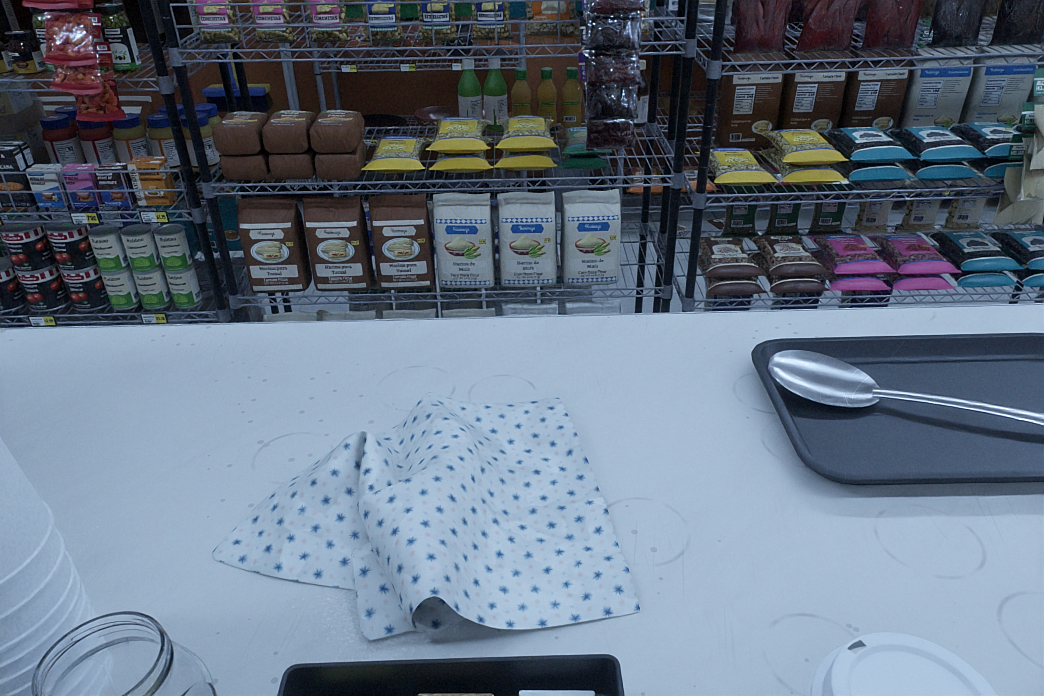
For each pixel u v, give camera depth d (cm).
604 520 62.6
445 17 185.4
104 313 224.5
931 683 42.2
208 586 58.8
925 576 58.7
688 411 75.7
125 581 59.4
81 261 218.4
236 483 68.1
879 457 69.3
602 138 193.5
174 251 217.0
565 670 49.1
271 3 180.9
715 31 182.4
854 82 222.6
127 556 61.4
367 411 76.4
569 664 48.8
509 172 410.0
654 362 82.9
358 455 64.2
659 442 71.9
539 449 70.9
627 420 74.7
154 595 58.2
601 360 83.4
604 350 85.0
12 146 205.4
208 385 80.6
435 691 49.9
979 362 81.5
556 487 66.5
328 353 85.3
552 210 211.0
